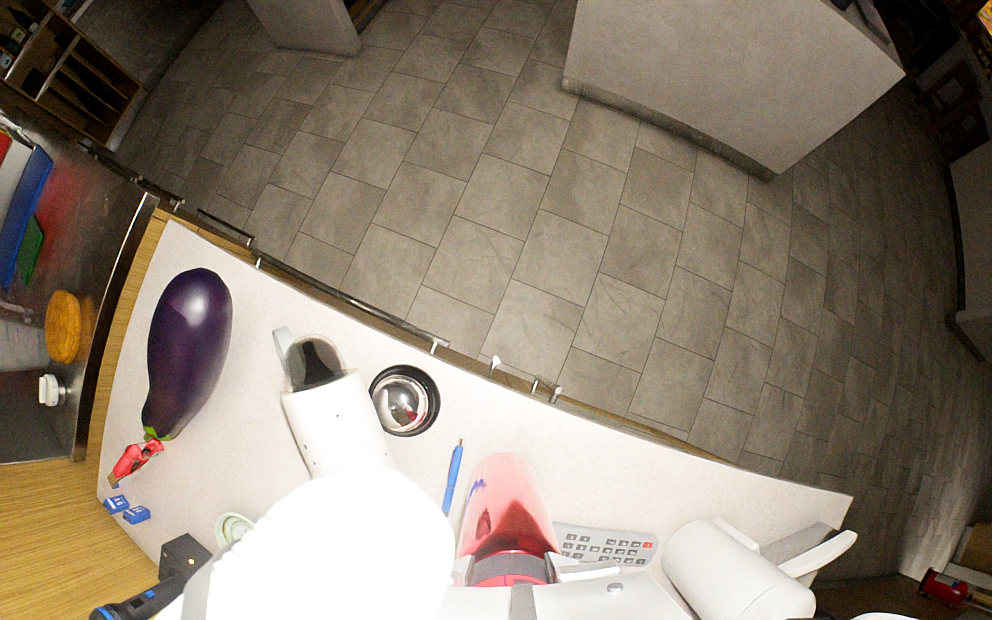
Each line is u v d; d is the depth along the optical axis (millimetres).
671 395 1181
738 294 1230
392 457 333
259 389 408
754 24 714
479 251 1371
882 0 1470
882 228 1176
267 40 1796
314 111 1603
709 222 1306
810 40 620
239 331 427
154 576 327
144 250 558
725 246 1278
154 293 456
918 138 1237
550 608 83
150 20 1516
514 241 1367
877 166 1251
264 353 418
